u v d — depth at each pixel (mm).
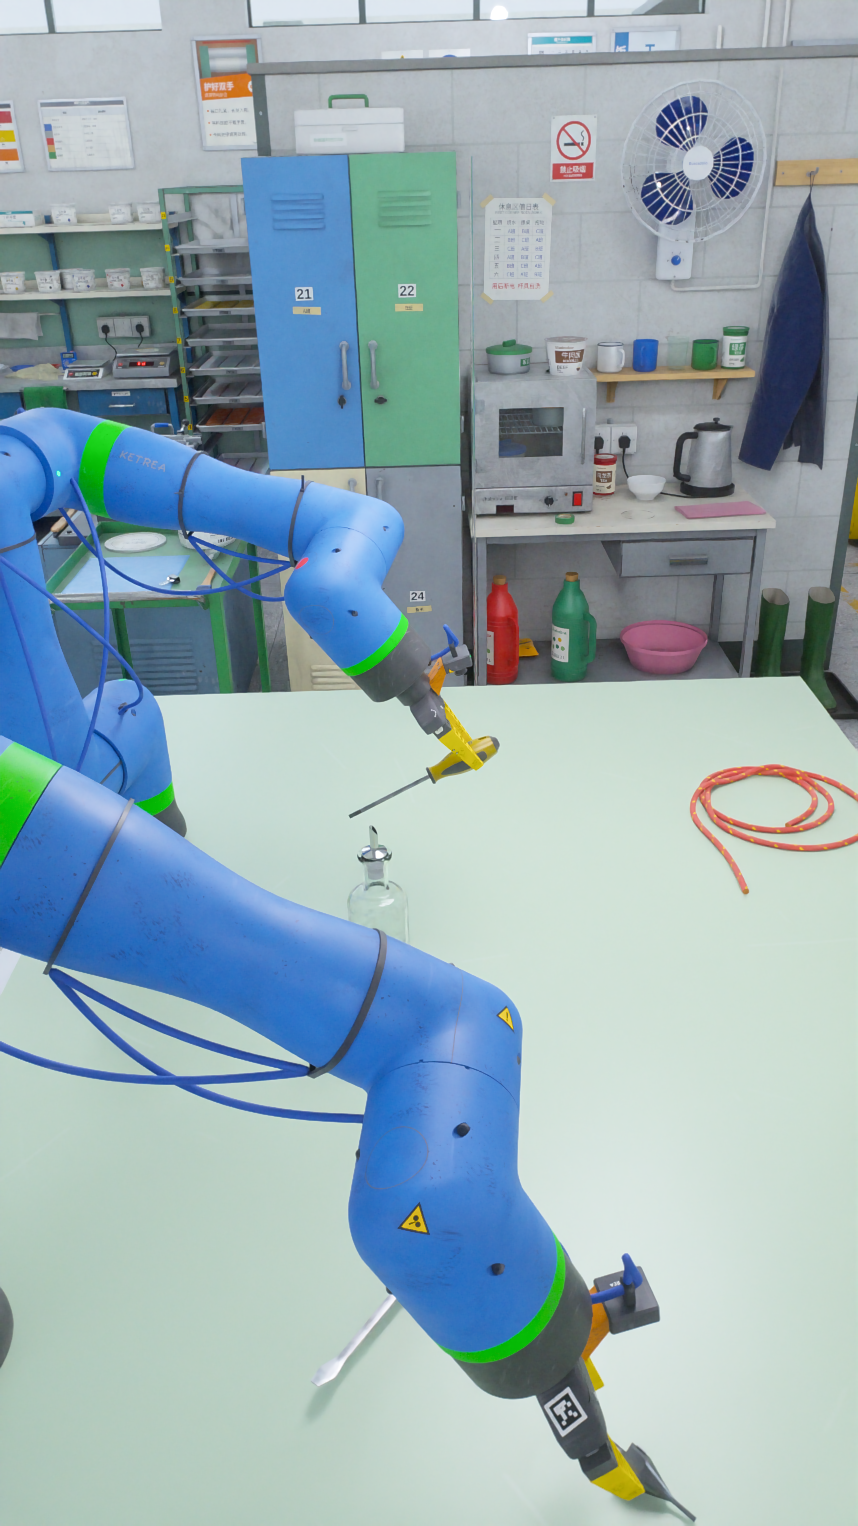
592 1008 1371
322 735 2054
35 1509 872
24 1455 909
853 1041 1307
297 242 3130
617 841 1706
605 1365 964
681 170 3237
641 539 3525
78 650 3616
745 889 1570
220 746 2025
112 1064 1307
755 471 3904
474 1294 662
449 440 3390
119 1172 1165
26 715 1402
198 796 1865
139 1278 1052
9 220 5435
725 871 1626
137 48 5329
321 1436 916
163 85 5401
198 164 5560
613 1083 1258
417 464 3423
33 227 5426
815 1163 1150
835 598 4124
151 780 1662
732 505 3590
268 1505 870
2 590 1337
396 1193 650
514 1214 678
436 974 772
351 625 1330
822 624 3917
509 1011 790
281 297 3197
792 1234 1075
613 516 3554
